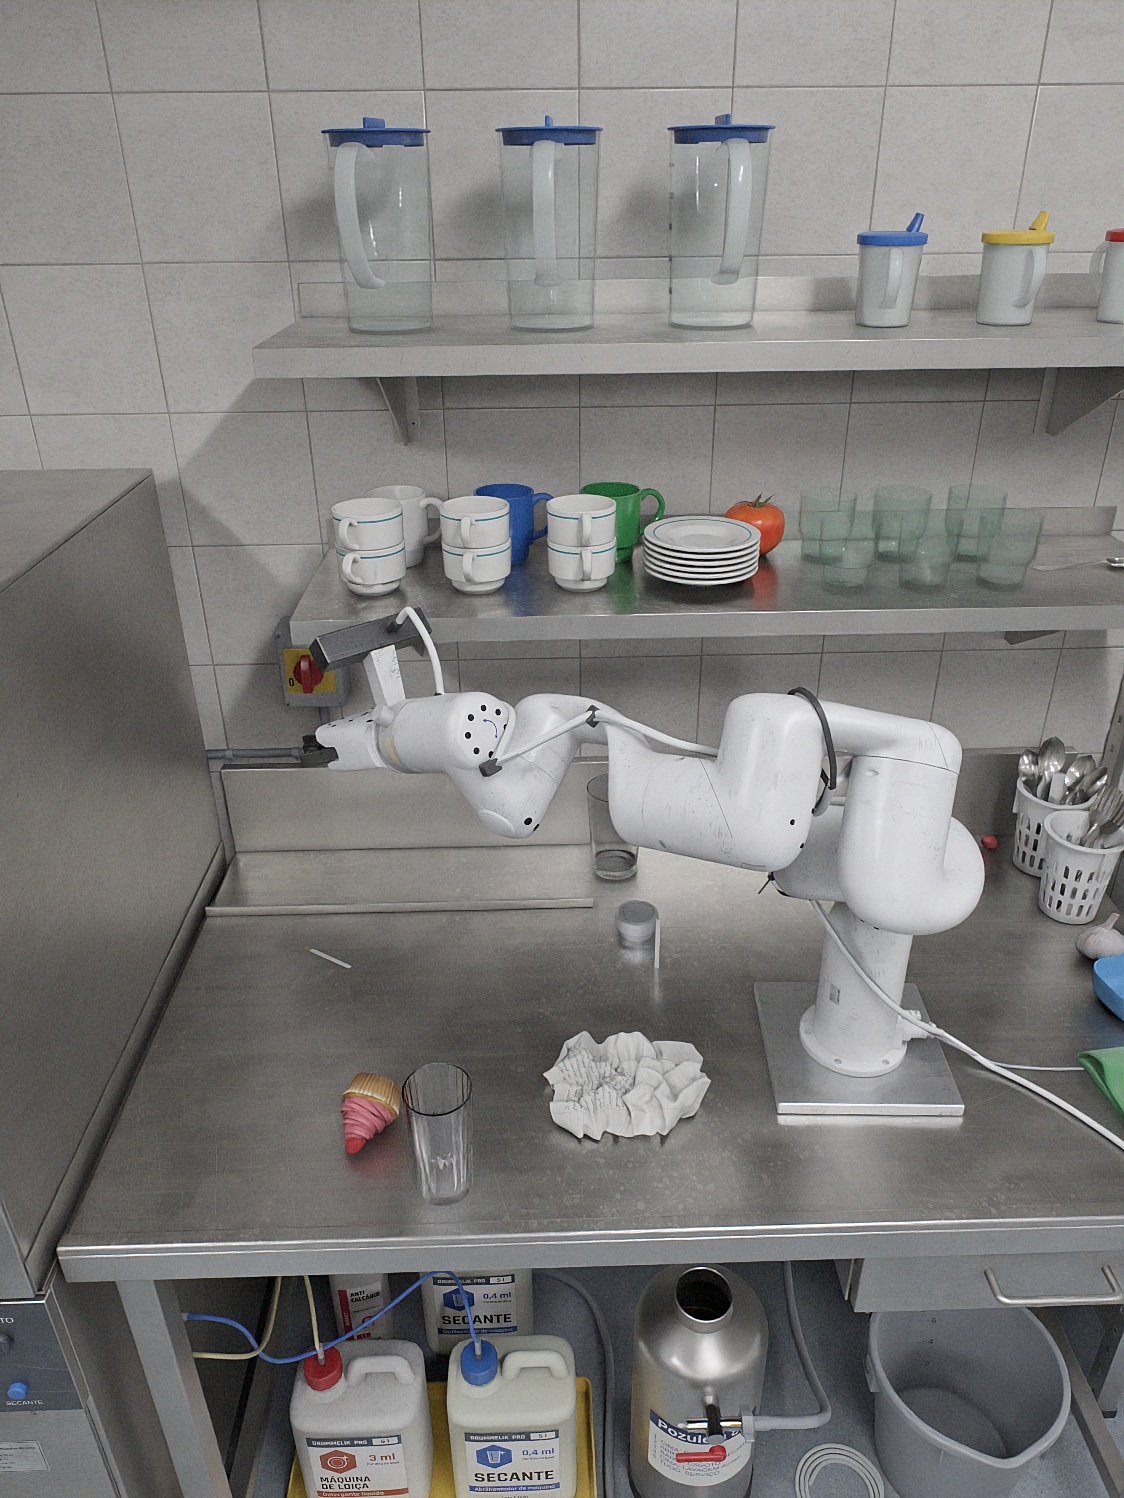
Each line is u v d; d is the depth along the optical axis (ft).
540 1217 3.590
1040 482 4.838
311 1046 4.309
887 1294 3.831
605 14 3.970
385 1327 6.059
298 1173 3.758
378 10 3.944
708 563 4.187
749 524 4.452
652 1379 4.853
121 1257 3.481
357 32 3.974
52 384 4.526
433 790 5.420
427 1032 4.373
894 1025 4.078
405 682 5.216
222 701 5.239
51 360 4.482
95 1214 3.617
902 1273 3.779
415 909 5.086
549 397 4.606
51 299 4.373
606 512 4.154
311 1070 4.193
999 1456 5.567
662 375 4.576
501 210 4.264
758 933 4.924
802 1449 5.632
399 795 5.428
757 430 4.696
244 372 4.524
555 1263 3.553
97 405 4.571
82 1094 3.770
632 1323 6.259
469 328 4.033
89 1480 3.956
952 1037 4.199
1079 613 4.143
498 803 3.240
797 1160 3.788
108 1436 3.878
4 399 4.549
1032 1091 4.062
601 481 4.782
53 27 3.942
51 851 3.572
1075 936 4.884
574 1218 3.585
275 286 4.372
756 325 4.032
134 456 4.675
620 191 4.244
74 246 4.283
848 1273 3.876
